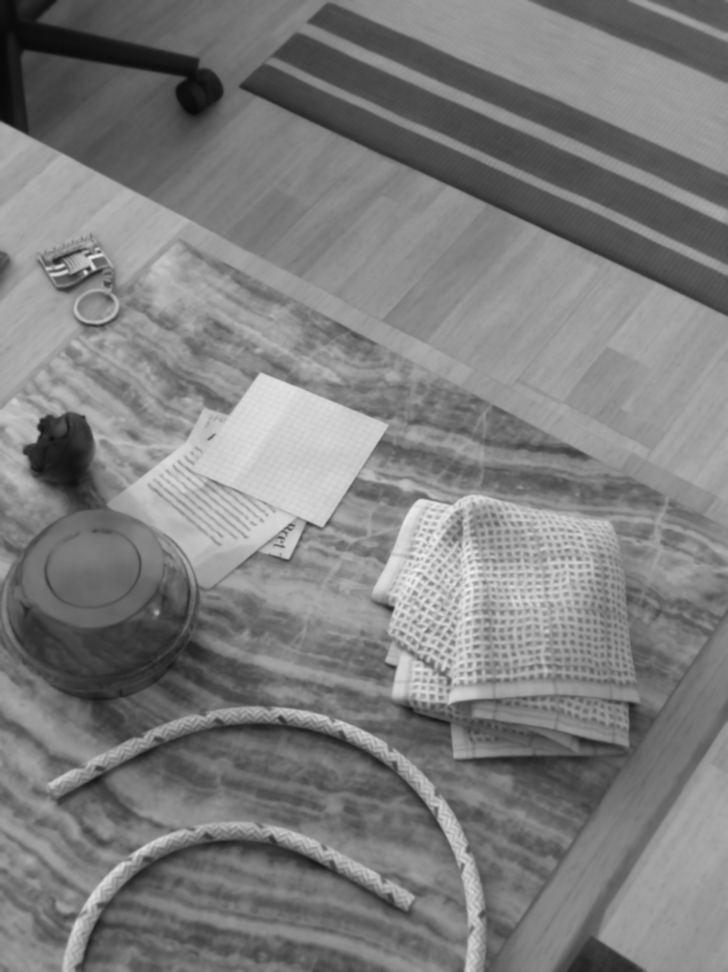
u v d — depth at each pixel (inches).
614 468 45.29
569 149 94.55
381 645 42.01
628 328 87.42
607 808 39.60
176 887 38.29
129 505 44.31
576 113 96.26
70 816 39.26
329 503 44.41
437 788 39.79
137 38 99.99
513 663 40.10
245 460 45.14
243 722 40.47
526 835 39.13
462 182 93.03
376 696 41.18
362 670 41.59
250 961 37.32
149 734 40.06
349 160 94.27
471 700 39.77
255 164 94.00
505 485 44.87
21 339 47.62
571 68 98.47
